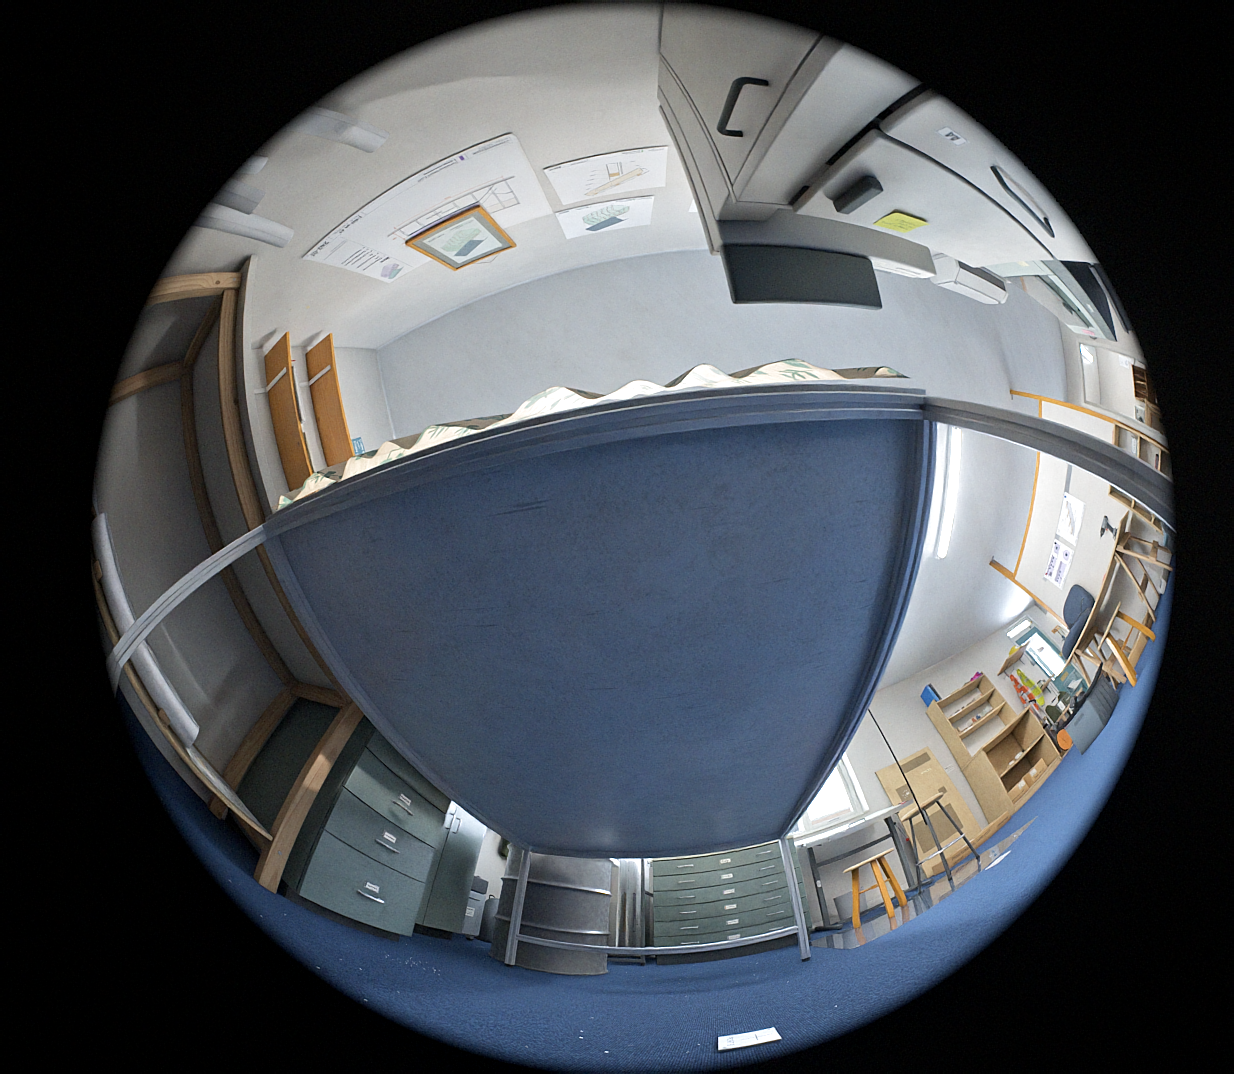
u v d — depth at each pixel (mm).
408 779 812
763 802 831
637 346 1745
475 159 433
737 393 364
